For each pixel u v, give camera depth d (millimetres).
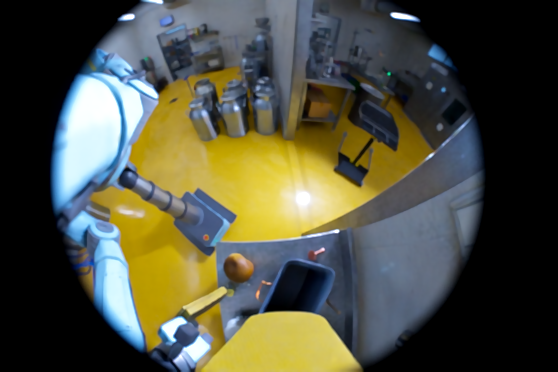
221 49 3054
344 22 2042
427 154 1821
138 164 1671
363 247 337
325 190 1440
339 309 259
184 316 120
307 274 331
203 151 1727
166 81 3508
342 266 340
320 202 1374
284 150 1708
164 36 3204
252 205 1370
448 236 75
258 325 85
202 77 3423
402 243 184
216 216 1073
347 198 1385
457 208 56
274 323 92
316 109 1580
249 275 297
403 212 197
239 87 1606
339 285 307
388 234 237
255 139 1805
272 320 100
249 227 1261
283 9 683
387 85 3379
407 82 2560
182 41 3931
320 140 1804
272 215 1319
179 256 1068
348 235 338
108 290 59
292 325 84
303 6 400
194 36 2265
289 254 373
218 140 1817
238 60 3644
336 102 2396
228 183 1491
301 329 74
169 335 68
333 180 1498
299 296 285
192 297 854
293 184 1480
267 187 1466
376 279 236
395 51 2316
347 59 3396
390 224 236
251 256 371
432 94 1462
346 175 1530
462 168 60
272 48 1949
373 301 210
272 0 968
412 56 1785
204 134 1679
